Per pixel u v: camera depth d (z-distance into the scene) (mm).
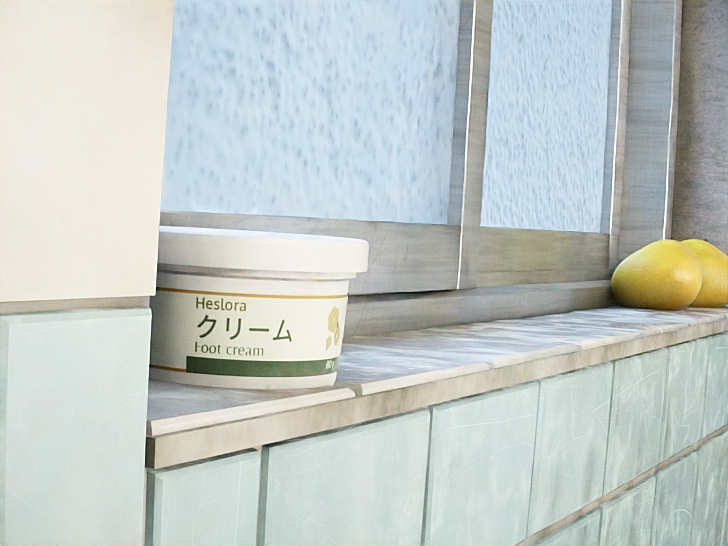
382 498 425
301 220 550
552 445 574
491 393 506
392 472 430
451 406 471
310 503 382
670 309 897
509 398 520
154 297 392
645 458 720
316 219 561
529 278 864
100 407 292
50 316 277
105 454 295
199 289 386
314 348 399
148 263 308
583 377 605
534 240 881
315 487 384
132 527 306
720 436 910
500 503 521
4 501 265
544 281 890
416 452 445
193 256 380
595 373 621
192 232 381
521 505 544
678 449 791
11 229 265
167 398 358
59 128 276
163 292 390
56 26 272
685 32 1055
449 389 466
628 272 896
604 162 1036
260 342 388
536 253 886
